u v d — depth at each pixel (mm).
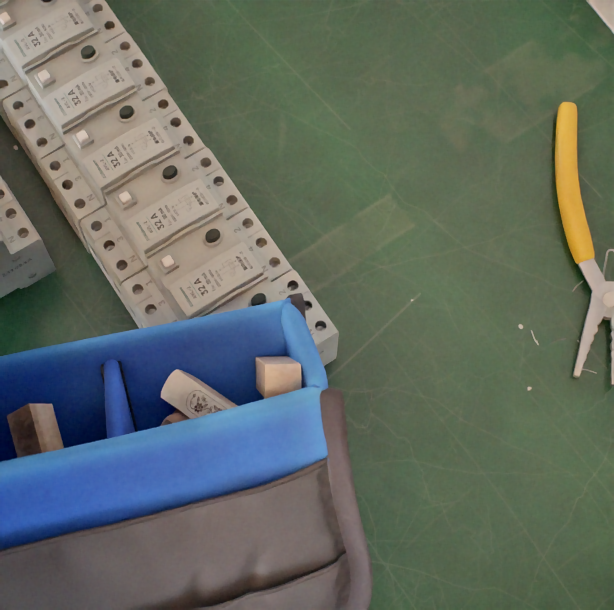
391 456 686
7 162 739
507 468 684
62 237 725
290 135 747
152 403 619
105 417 618
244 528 540
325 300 714
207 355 612
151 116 682
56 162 690
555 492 680
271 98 755
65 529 531
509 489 681
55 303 712
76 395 610
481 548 670
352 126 749
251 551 545
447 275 720
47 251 693
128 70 706
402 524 674
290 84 758
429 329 709
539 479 682
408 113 752
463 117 752
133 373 610
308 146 745
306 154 743
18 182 735
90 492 525
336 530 558
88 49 688
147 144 669
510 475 683
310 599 557
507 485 681
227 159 742
